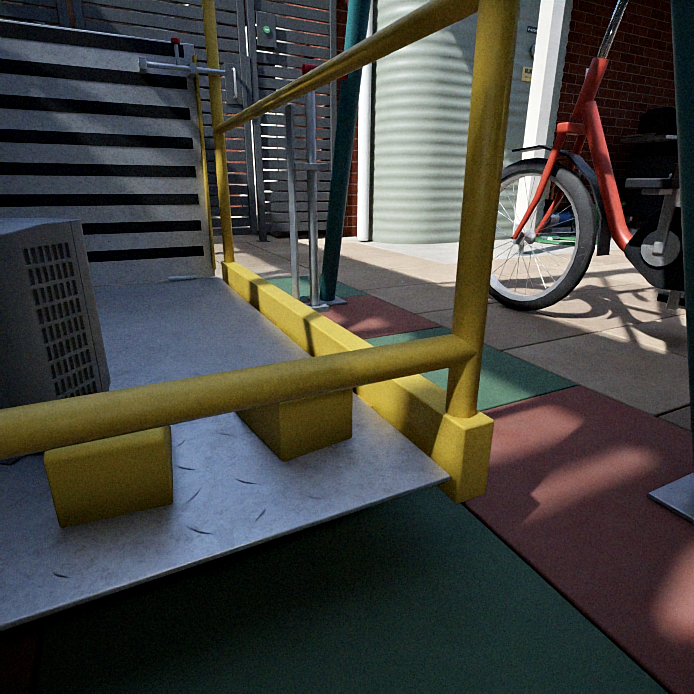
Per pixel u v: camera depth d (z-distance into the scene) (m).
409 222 3.334
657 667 0.408
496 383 0.997
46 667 0.406
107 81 1.146
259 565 0.516
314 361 0.367
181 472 0.449
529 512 0.601
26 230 0.430
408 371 0.402
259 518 0.387
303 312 0.832
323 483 0.433
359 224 3.456
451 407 0.455
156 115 1.214
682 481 0.653
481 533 0.564
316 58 3.660
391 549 0.539
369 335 1.314
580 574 0.505
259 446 0.494
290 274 2.219
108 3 2.690
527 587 0.489
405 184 3.248
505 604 0.469
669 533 0.566
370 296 1.779
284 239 3.669
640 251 1.155
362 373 0.378
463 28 3.005
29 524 0.379
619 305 1.661
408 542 0.550
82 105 1.138
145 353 0.768
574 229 4.370
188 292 1.211
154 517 0.388
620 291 1.882
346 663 0.410
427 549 0.539
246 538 0.365
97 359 0.531
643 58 4.767
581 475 0.679
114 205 1.232
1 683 0.393
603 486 0.654
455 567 0.514
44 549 0.353
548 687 0.391
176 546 0.356
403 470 0.453
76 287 0.493
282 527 0.377
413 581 0.496
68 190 1.178
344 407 0.493
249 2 2.993
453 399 0.450
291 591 0.483
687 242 0.567
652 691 0.388
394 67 3.045
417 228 3.341
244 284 1.167
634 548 0.542
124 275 1.295
